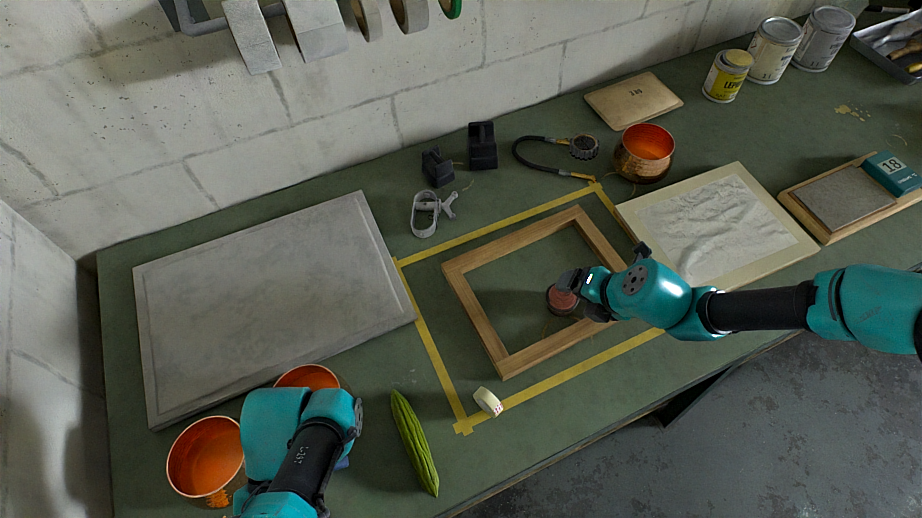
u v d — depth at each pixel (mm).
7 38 763
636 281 760
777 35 1321
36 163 920
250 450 656
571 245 1120
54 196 982
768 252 1081
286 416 656
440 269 1086
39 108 854
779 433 1724
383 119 1192
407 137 1268
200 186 1111
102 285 1063
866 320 535
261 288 1041
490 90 1271
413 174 1230
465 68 1185
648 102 1304
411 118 1227
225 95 980
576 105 1364
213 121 1009
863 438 1716
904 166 1180
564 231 1140
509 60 1224
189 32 768
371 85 1107
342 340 981
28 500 739
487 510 1595
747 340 1000
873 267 559
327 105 1097
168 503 841
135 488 853
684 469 1662
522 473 879
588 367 969
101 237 1098
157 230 1149
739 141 1293
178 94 939
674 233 1108
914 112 1353
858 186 1173
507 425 910
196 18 852
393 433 902
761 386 1811
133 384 949
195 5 837
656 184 1215
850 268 566
